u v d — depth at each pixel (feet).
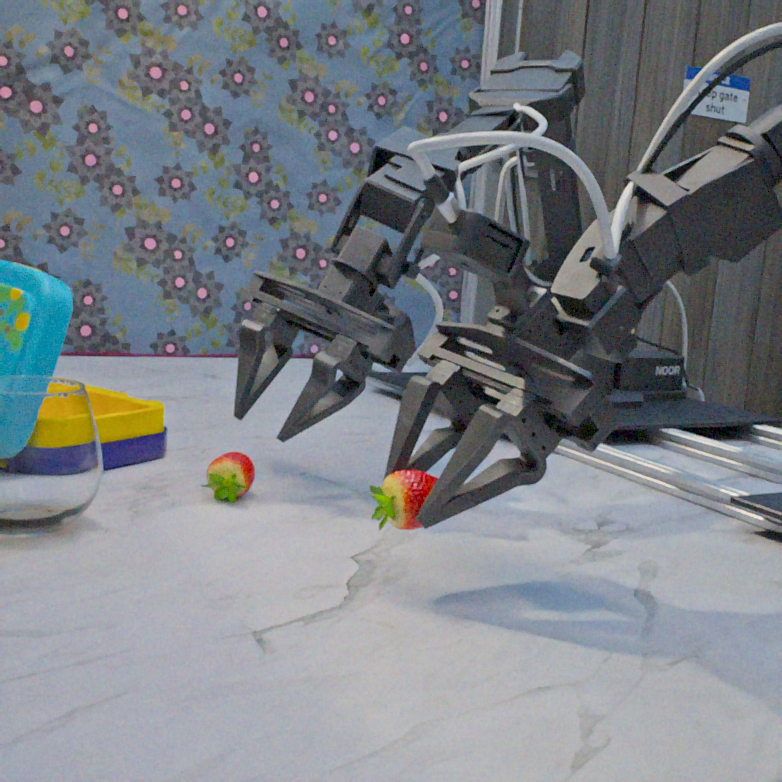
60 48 4.499
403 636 1.669
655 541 2.351
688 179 1.994
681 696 1.519
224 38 4.864
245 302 5.186
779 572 2.182
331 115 5.249
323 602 1.796
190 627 1.639
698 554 2.272
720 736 1.399
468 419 1.999
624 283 1.977
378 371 4.549
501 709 1.430
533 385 1.788
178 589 1.806
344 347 2.394
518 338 1.815
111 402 2.915
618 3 6.636
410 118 5.451
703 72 1.869
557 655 1.638
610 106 6.751
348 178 5.334
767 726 1.440
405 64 5.376
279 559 2.015
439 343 2.058
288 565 1.982
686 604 1.931
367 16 5.233
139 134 4.769
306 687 1.453
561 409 1.700
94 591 1.765
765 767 1.321
